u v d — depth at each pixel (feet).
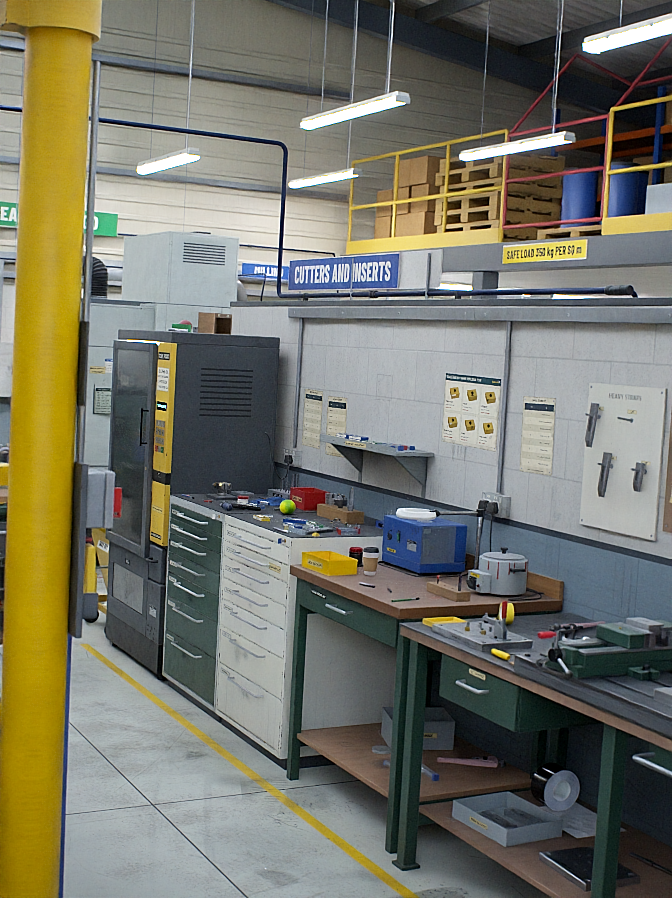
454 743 17.689
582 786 15.795
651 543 14.772
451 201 46.635
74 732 19.375
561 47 52.179
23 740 11.200
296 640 17.651
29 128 10.850
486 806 15.028
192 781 17.527
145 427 24.906
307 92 50.411
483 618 14.193
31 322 10.930
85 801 16.535
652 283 45.560
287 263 50.958
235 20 49.015
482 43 53.080
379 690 18.752
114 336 32.351
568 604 16.091
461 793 15.770
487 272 43.085
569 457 16.113
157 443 22.555
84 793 16.822
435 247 45.601
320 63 50.722
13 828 11.273
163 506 22.256
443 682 14.122
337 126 51.391
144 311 32.648
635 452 14.959
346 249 51.604
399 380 19.787
